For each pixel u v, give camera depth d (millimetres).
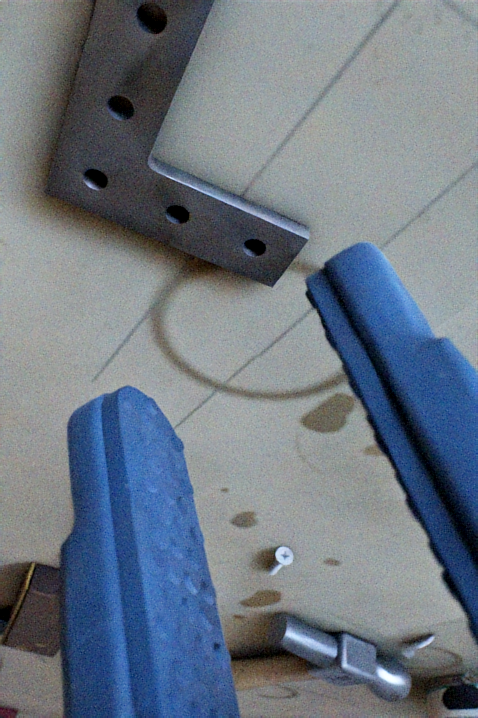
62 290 187
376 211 151
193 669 75
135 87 130
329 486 255
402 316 77
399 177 143
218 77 131
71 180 150
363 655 389
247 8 120
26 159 153
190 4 116
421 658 413
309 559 314
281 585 346
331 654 382
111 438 91
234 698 80
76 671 72
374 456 234
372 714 555
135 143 140
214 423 231
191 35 120
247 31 123
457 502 61
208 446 244
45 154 151
